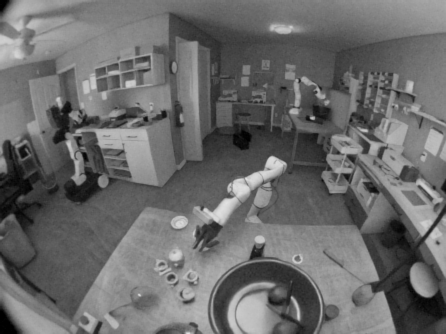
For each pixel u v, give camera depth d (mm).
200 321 466
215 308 441
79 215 1615
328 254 728
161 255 717
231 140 4030
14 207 1264
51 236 1191
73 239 1283
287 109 3580
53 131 2297
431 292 520
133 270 612
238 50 4286
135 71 1843
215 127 4791
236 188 746
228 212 710
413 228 839
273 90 4714
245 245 815
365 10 1164
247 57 4357
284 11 1761
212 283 622
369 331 360
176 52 2134
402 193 1126
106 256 1244
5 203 816
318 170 2922
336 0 1163
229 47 4267
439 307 574
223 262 722
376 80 2199
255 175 832
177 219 928
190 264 696
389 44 1764
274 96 4791
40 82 1707
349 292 545
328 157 2342
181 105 2605
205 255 749
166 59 2007
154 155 2108
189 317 475
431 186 1165
